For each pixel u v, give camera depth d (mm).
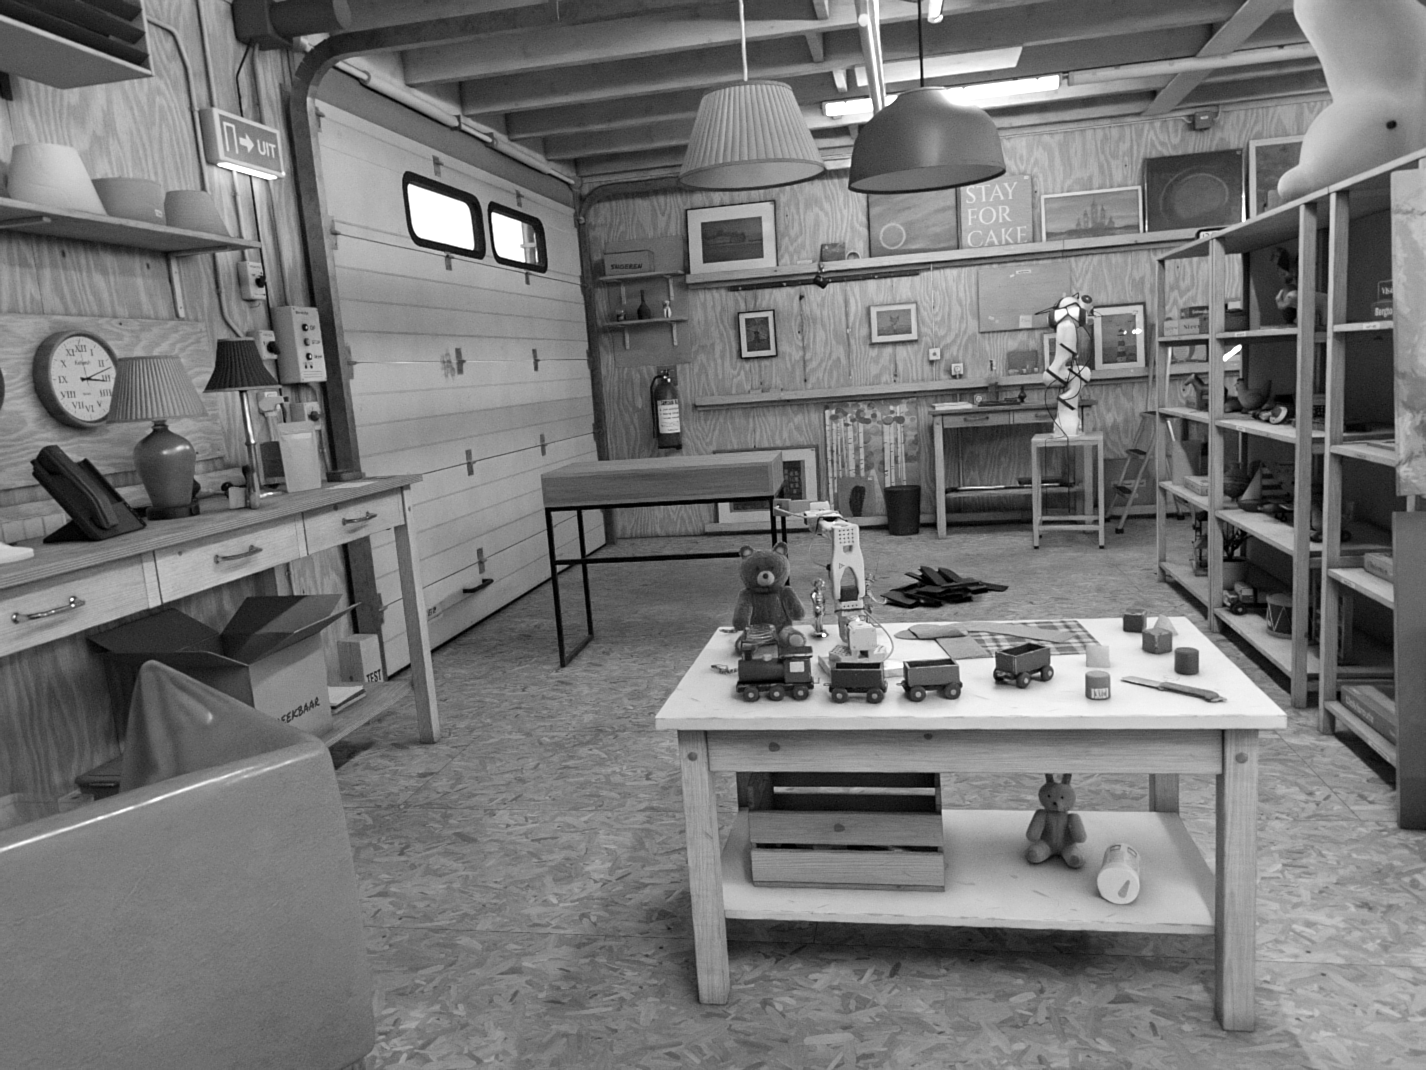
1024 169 6329
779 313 6757
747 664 1791
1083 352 6447
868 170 1885
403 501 3191
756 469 3835
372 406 4026
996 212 6354
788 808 2179
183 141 3101
